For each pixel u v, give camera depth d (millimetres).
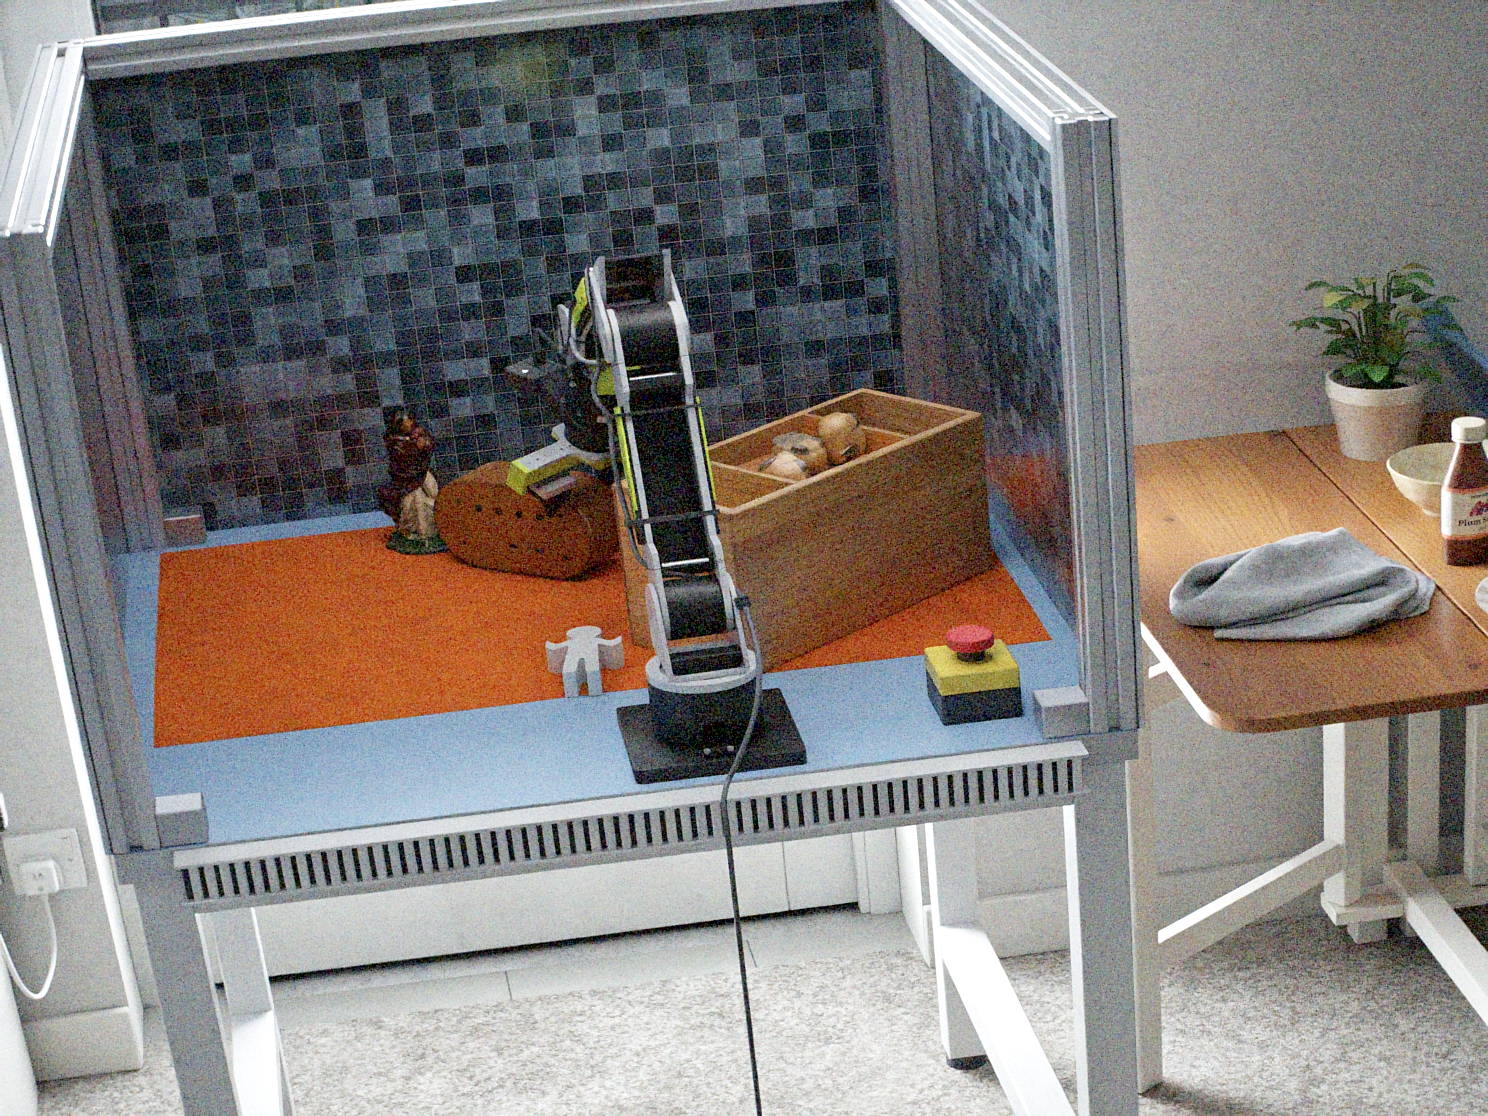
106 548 3086
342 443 3381
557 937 4150
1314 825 4072
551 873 4105
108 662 2603
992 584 3123
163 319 3284
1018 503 3161
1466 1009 3869
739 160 3315
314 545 3337
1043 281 2882
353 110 3219
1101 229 2580
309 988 4087
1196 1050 3823
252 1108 3415
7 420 3561
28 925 3817
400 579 3231
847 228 3369
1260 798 4040
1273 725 3048
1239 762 4010
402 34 3152
